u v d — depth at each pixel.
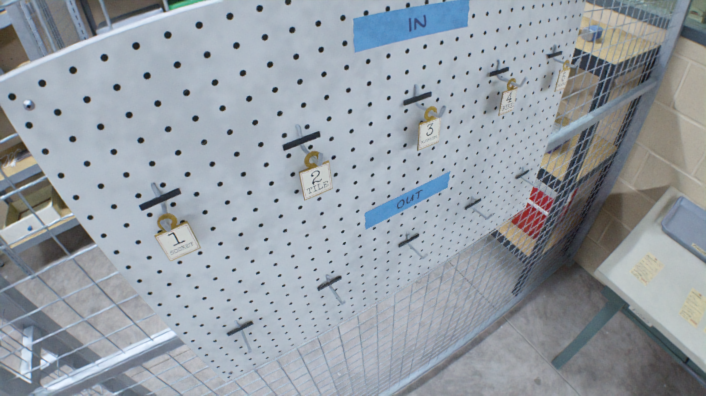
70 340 0.570
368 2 0.311
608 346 1.443
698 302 0.813
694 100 0.995
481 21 0.400
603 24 1.165
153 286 0.364
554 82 0.575
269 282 0.469
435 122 0.414
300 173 0.350
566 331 1.534
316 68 0.326
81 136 0.239
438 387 1.413
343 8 0.303
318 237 0.470
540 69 0.528
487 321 1.529
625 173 1.374
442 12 0.361
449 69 0.420
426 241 0.638
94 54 0.214
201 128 0.298
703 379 0.738
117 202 0.288
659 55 1.015
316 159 0.343
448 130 0.488
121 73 0.233
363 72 0.357
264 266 0.445
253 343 0.535
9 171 1.549
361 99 0.376
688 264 0.914
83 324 1.662
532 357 1.464
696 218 1.047
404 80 0.392
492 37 0.426
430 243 0.651
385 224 0.536
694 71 0.956
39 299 1.774
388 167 0.464
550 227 1.216
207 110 0.291
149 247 0.334
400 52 0.366
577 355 1.438
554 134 0.787
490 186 0.655
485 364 1.469
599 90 0.937
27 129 0.210
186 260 0.371
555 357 1.448
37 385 0.418
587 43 0.983
